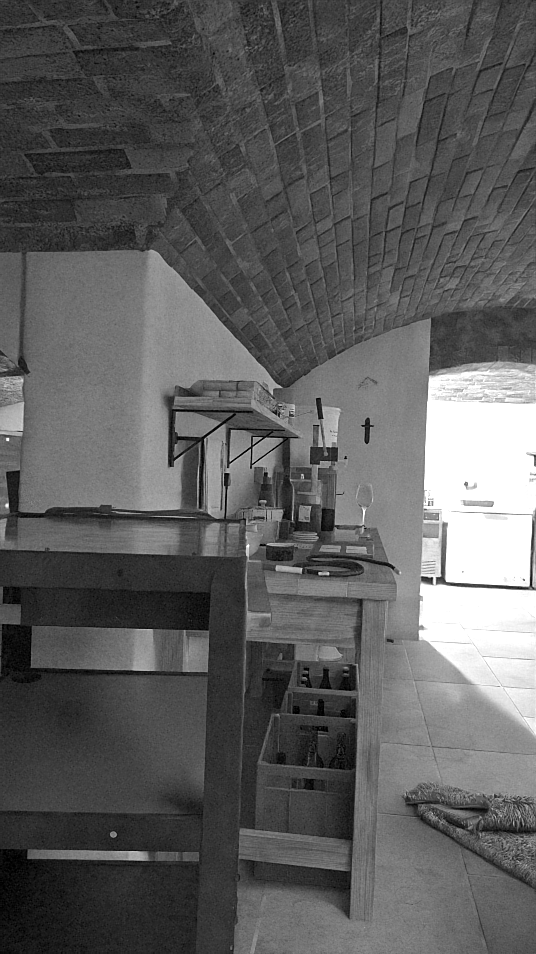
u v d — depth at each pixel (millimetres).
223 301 2300
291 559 2004
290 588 1684
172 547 1047
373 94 1555
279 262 2302
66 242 1648
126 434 1636
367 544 2529
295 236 2182
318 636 1704
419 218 2547
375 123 1700
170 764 1106
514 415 7320
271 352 3438
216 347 2404
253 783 2407
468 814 2111
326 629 1701
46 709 1327
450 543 6780
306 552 2222
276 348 3420
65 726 1246
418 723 3040
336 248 2498
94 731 1229
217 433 2487
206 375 2265
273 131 1505
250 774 2477
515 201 2589
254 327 2838
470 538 6752
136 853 1689
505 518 6704
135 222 1599
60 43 1098
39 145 1404
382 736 2877
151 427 1686
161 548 1029
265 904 1735
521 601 6104
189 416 2061
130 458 1638
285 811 1819
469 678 3741
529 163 2272
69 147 1411
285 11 1165
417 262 3105
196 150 1404
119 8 1001
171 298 1818
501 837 2033
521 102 1842
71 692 1431
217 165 1515
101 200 1555
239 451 2963
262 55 1242
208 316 2262
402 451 4541
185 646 1754
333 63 1373
